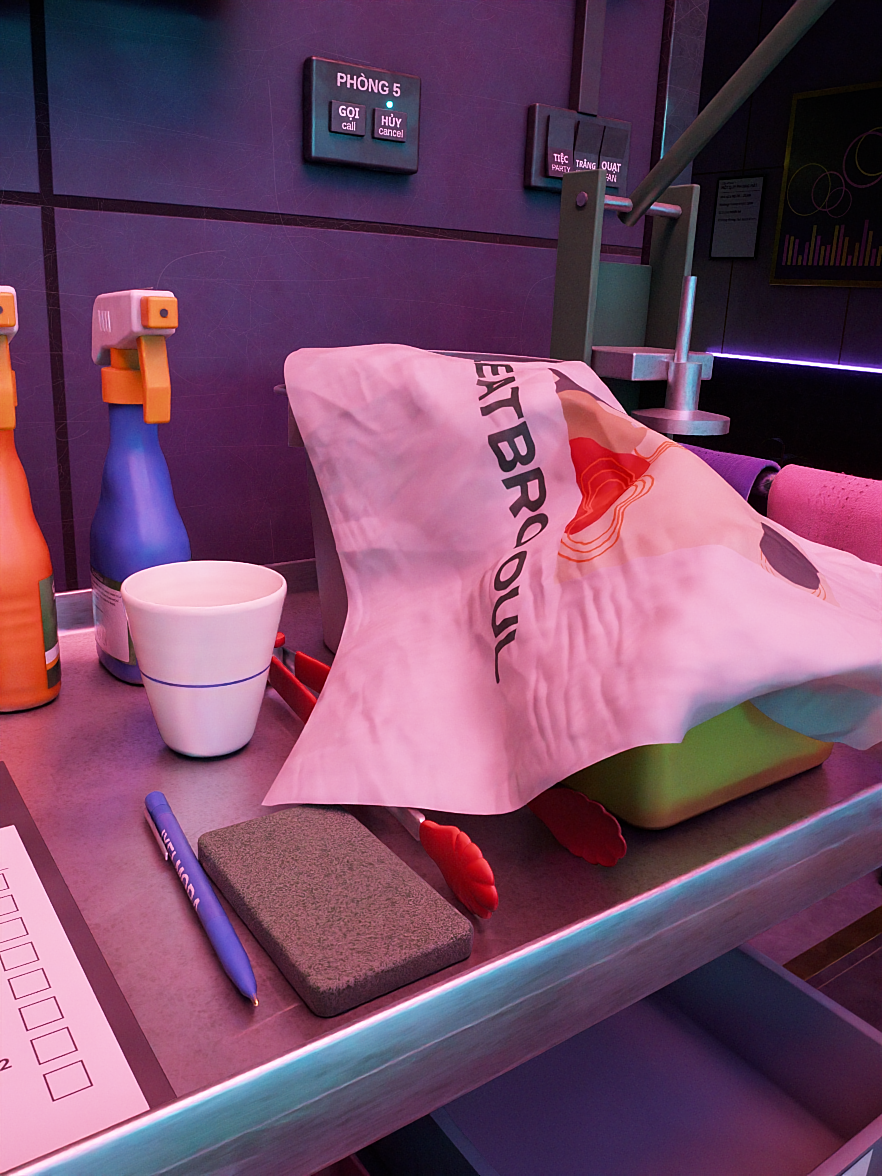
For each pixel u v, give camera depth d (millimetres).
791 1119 730
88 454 681
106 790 438
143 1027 298
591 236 669
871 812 411
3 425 463
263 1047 292
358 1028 263
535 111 810
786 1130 720
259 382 742
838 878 409
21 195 611
